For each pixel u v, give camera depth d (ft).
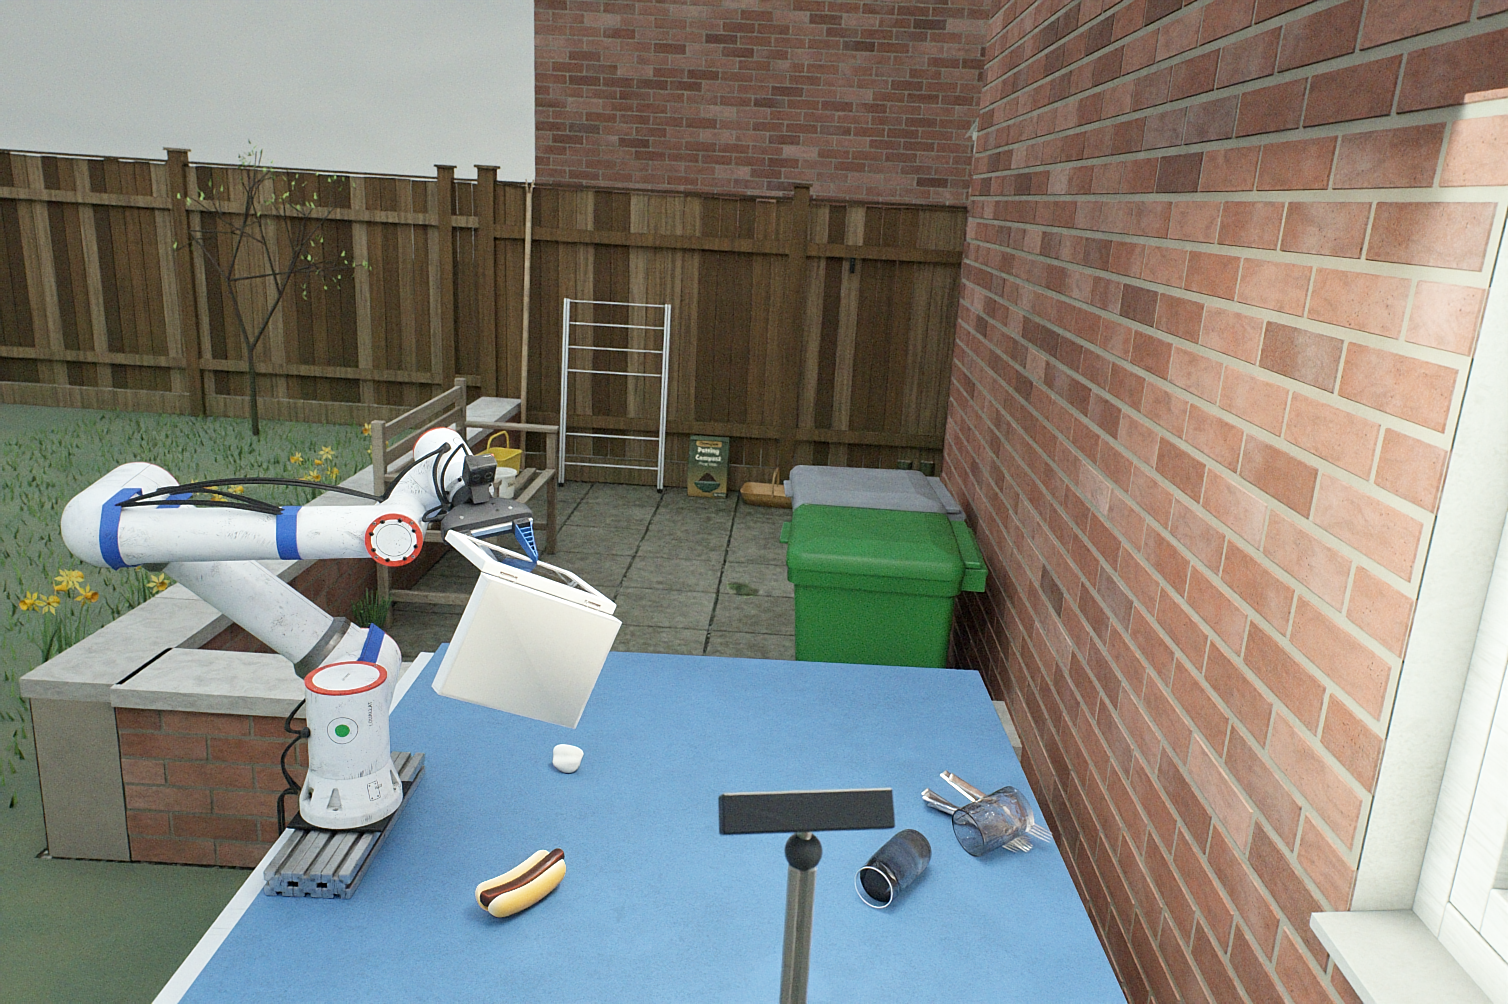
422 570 16.718
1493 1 3.374
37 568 16.257
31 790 10.609
